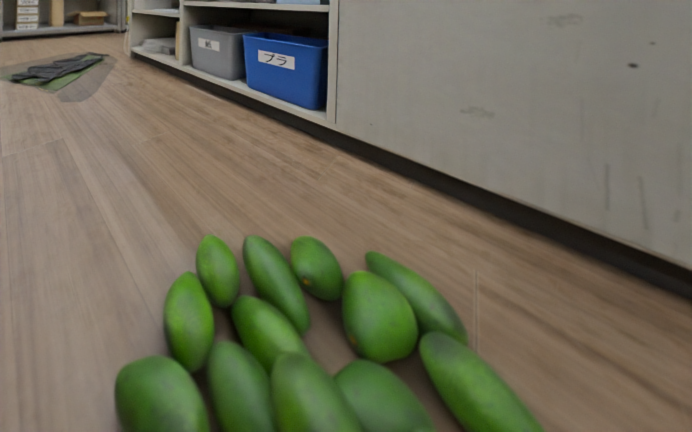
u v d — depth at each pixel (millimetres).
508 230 396
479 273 331
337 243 369
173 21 1685
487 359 251
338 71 592
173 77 1135
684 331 276
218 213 417
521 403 195
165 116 757
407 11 495
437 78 461
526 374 241
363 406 192
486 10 416
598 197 338
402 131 499
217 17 1226
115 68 1262
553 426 212
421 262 344
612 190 330
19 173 502
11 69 1210
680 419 217
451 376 212
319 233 384
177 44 1188
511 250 363
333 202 444
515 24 393
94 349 253
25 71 1175
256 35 895
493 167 409
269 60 758
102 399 221
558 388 233
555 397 228
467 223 407
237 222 400
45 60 1393
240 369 208
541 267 341
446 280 322
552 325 279
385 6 523
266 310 248
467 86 432
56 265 331
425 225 402
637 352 258
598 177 338
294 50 693
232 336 265
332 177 508
